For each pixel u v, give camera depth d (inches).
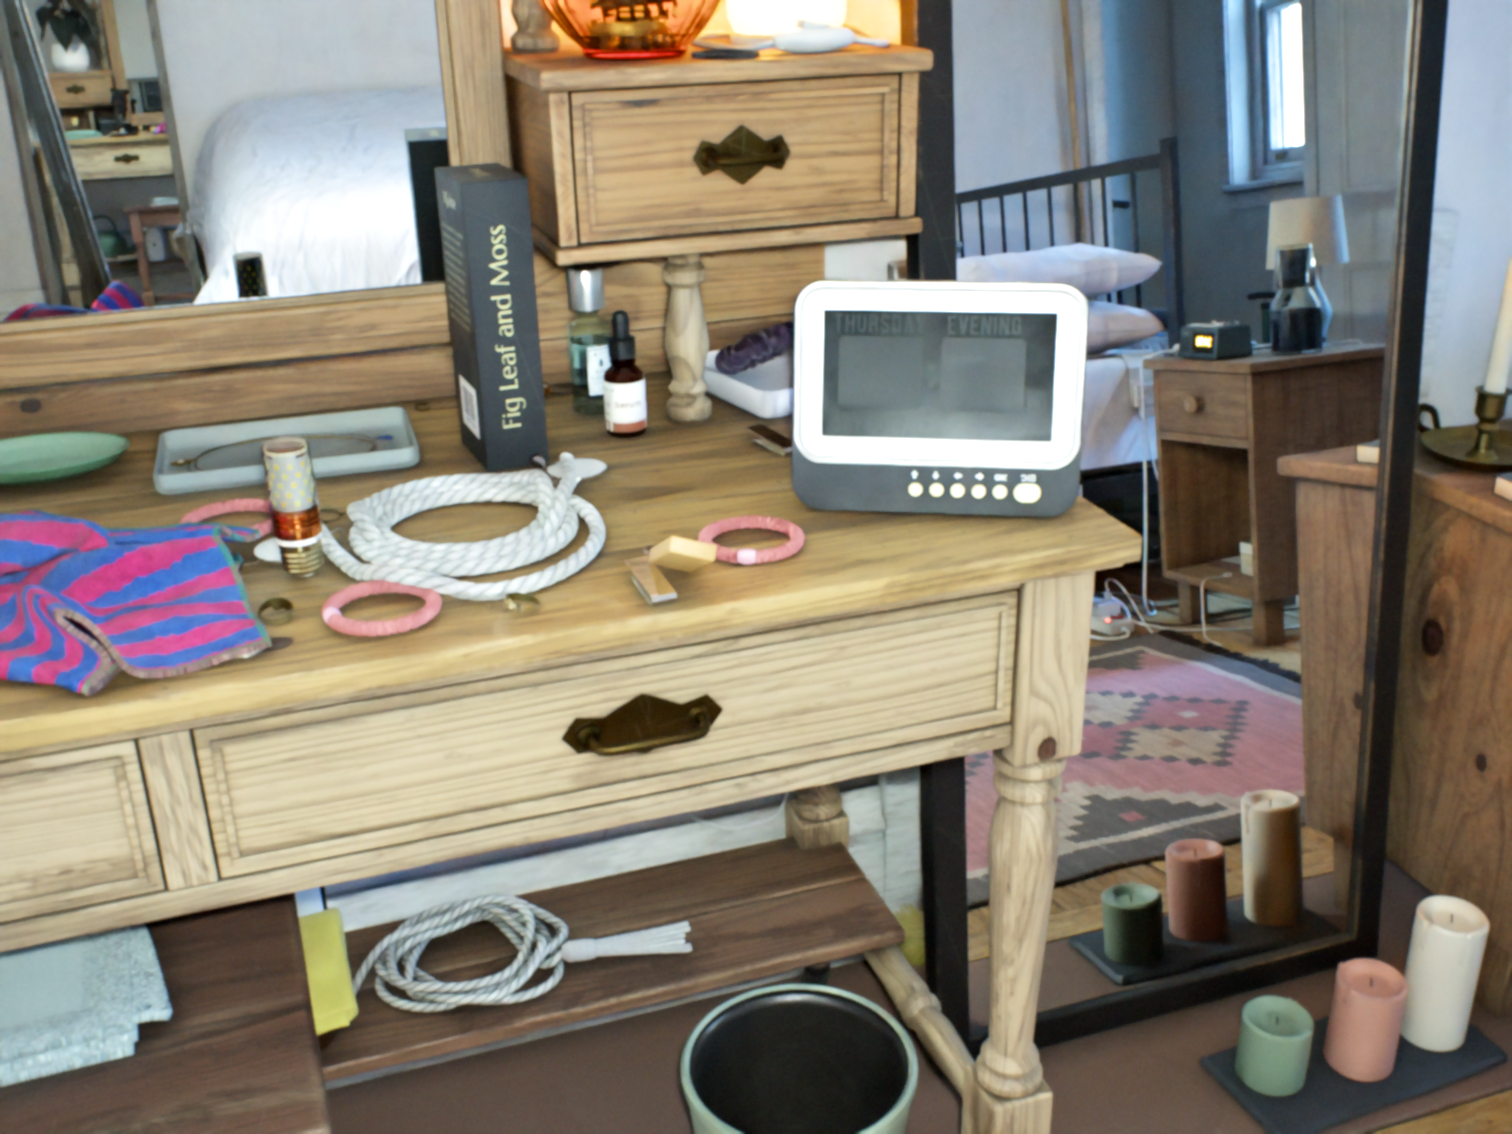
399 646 34.05
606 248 43.65
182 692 32.25
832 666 38.71
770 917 57.38
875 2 52.96
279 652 33.88
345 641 34.33
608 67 41.65
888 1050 53.15
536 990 53.34
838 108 44.61
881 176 45.86
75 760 33.07
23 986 39.13
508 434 44.23
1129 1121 59.19
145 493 43.32
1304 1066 59.59
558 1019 52.77
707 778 38.75
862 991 66.52
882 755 40.27
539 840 37.74
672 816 63.22
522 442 44.50
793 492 42.45
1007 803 43.32
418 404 50.35
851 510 41.12
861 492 40.72
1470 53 61.90
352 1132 59.40
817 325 39.90
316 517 37.10
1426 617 63.64
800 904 58.09
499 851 61.08
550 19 45.64
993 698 40.83
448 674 34.11
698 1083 52.44
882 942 56.38
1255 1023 59.51
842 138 45.00
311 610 35.88
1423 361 66.02
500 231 41.95
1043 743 41.71
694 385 47.76
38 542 35.54
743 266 52.88
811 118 44.45
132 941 40.94
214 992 40.01
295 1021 38.91
